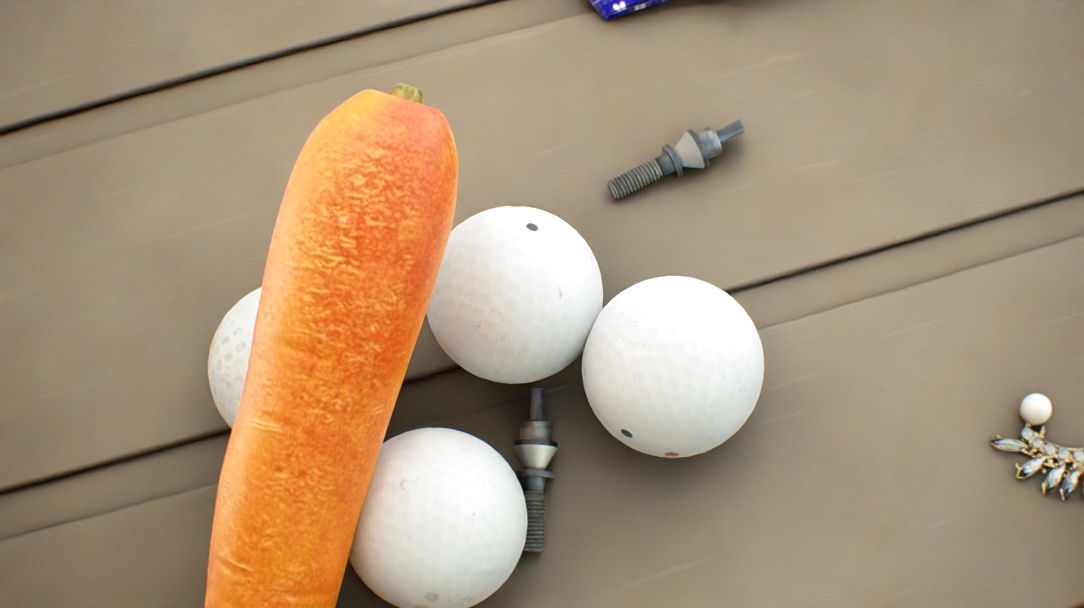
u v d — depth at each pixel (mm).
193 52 366
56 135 360
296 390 261
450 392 332
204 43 367
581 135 355
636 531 315
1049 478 316
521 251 296
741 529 315
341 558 277
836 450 322
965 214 346
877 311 336
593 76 362
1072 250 342
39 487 323
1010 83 361
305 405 261
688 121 357
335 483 268
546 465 315
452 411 330
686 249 343
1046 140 354
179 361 332
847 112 357
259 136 356
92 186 350
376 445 275
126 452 323
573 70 363
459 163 352
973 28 368
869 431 324
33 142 359
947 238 347
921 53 365
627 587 310
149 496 322
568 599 309
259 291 306
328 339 258
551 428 317
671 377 287
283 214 263
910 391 328
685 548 314
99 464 323
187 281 340
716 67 363
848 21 368
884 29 367
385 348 263
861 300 337
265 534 266
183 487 323
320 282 256
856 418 325
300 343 259
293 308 258
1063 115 357
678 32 367
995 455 321
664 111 358
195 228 346
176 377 330
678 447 296
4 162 357
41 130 361
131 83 362
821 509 317
